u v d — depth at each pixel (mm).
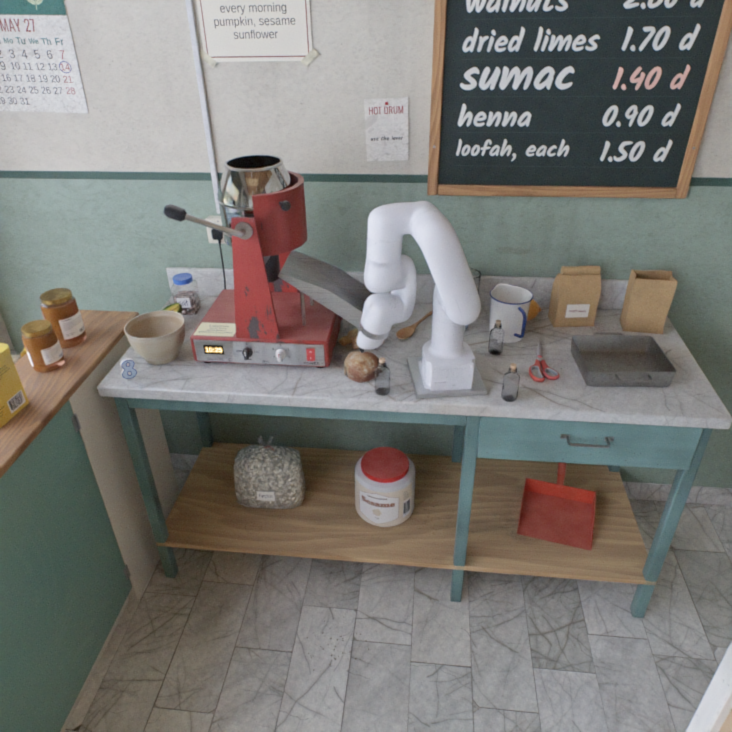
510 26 1564
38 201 1991
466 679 1787
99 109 1810
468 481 1716
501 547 1963
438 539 1996
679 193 1726
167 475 2226
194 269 2042
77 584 1667
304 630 1931
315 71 1686
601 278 1910
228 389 1622
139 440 1794
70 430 1602
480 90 1652
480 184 1785
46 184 1956
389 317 1472
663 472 2288
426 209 1341
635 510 2322
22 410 1497
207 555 2189
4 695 1388
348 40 1636
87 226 2019
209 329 1702
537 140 1703
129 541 1955
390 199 1853
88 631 1734
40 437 1477
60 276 2134
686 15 1508
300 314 1765
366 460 2028
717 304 1912
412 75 1663
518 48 1588
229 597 2039
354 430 2352
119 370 1712
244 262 1536
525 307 1727
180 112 1787
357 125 1750
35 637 1492
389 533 2022
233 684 1790
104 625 1822
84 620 1710
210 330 1697
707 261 1843
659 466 1587
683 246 1827
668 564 2111
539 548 1956
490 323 1800
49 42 1722
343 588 2059
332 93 1711
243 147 1821
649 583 1851
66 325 1706
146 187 1923
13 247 2093
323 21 1619
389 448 2076
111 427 1810
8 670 1397
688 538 2204
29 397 1542
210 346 1677
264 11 1619
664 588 2031
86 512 1696
